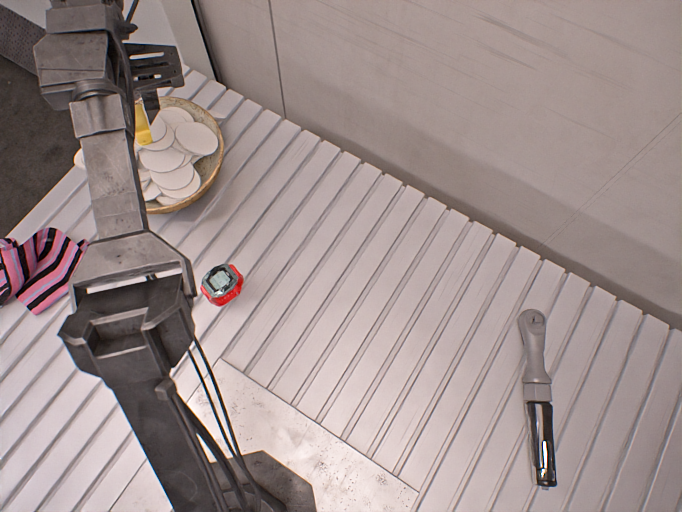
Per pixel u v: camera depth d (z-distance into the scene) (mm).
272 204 844
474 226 815
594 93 732
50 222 819
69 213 825
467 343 755
